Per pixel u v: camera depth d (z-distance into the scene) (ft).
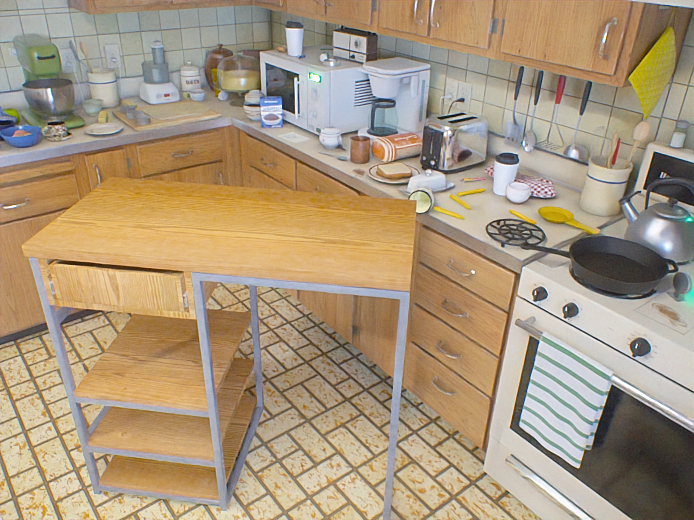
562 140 7.129
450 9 6.724
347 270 4.951
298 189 8.626
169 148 9.137
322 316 9.150
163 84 9.981
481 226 6.271
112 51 9.911
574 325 5.349
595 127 6.841
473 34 6.572
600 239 5.769
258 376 7.659
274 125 9.050
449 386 7.150
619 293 5.447
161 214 5.794
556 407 5.488
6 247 8.227
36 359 8.767
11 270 8.394
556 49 5.838
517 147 7.627
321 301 9.039
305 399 8.184
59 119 8.709
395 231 5.603
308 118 8.715
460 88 8.232
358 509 6.671
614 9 5.286
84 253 5.136
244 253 5.159
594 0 5.404
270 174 9.163
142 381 6.140
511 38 6.205
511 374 6.141
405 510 6.676
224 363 6.423
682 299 5.185
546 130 7.364
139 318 7.103
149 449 6.288
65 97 8.531
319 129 8.551
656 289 5.318
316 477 7.040
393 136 7.907
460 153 7.484
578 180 7.175
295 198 6.211
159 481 6.677
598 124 6.802
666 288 5.348
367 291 4.946
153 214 5.790
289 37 8.845
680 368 4.659
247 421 7.510
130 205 5.957
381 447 7.470
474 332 6.525
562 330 5.454
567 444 5.510
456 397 7.104
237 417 7.566
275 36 11.543
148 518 6.500
